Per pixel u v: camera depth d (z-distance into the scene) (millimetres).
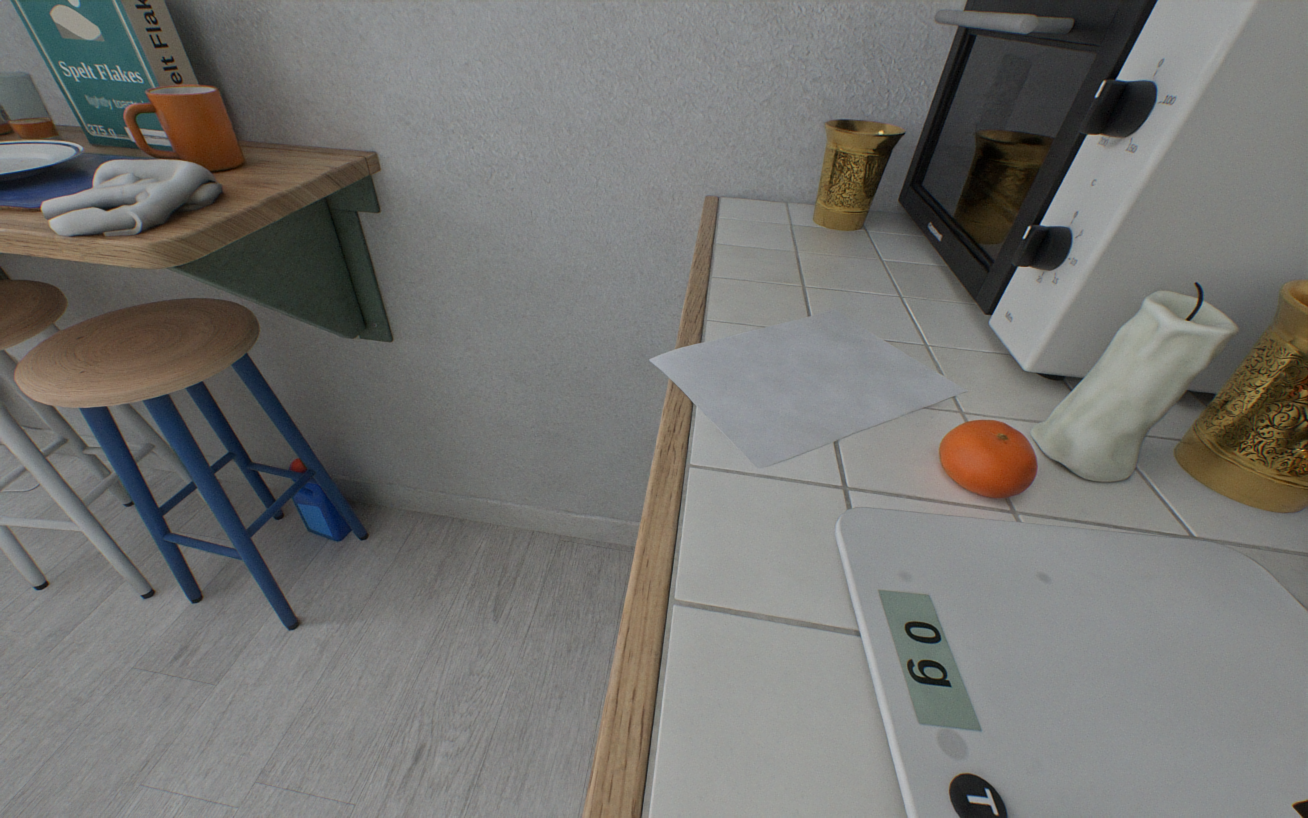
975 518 293
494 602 1239
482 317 1030
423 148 849
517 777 966
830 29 672
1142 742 205
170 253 563
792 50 692
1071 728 208
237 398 1296
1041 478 346
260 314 1119
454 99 796
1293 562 300
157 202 575
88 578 1247
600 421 1145
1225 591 261
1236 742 207
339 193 908
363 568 1297
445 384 1154
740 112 745
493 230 915
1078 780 194
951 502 327
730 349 456
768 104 733
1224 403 334
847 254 641
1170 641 239
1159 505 331
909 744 202
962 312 530
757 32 686
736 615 261
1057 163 404
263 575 1071
